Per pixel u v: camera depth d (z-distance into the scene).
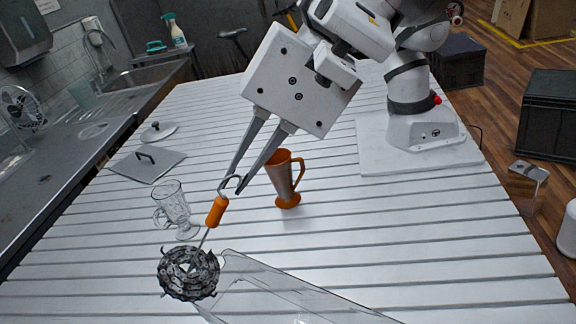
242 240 0.856
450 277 0.652
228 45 3.446
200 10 3.280
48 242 1.023
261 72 0.344
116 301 0.781
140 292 0.789
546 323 0.545
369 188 0.911
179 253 0.522
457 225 0.748
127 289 0.804
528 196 1.723
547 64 3.067
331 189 0.952
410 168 0.920
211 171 1.162
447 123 0.947
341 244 0.778
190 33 3.412
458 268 0.663
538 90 1.966
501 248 0.677
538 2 3.364
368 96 1.349
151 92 1.973
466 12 4.800
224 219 0.936
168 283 0.480
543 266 0.625
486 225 0.731
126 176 1.250
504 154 2.212
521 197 1.763
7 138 1.673
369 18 0.284
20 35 1.685
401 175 0.925
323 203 0.903
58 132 1.746
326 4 0.287
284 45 0.333
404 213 0.812
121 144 1.803
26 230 1.085
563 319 0.543
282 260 0.777
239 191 0.436
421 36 0.761
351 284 0.688
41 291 0.858
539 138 2.041
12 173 1.448
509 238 0.691
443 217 0.775
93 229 1.028
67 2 2.199
